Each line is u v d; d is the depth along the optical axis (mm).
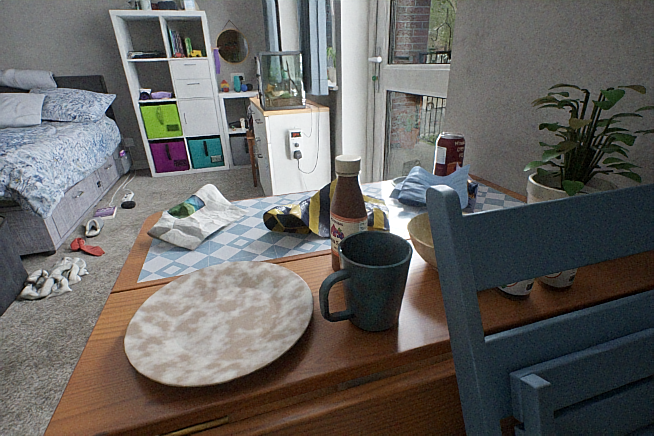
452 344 353
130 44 3208
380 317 368
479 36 829
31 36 3052
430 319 399
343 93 1838
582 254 379
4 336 1430
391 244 399
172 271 508
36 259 2008
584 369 347
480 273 345
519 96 743
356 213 431
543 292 439
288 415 319
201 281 458
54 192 1837
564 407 356
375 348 361
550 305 415
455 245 328
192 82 3211
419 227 525
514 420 437
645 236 404
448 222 329
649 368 372
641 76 523
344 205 433
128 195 2901
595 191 540
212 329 384
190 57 3139
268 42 3129
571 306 414
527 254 360
